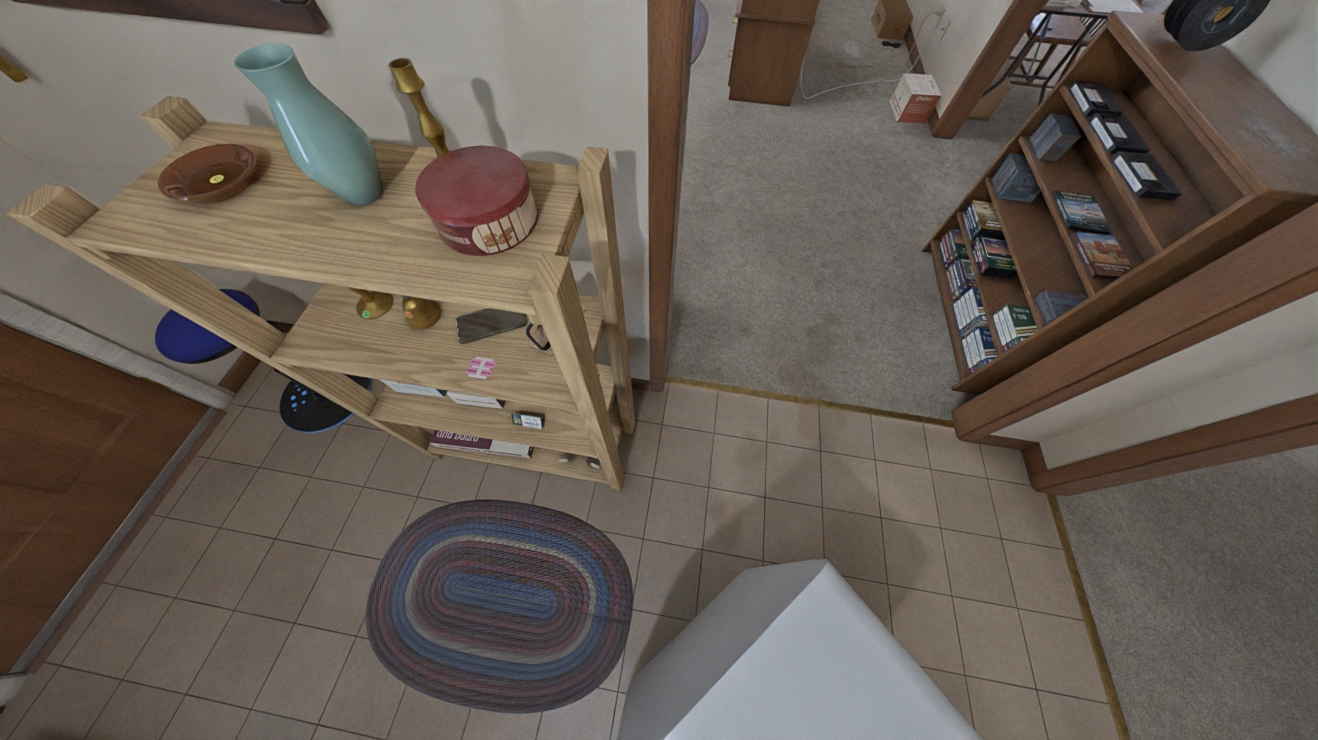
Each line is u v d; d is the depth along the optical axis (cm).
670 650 125.6
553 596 147.0
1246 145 100.5
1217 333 100.5
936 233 222.7
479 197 55.8
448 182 57.2
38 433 129.7
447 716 130.8
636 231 105.2
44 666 135.4
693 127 290.7
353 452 172.2
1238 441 110.6
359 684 134.4
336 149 56.4
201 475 166.5
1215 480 172.3
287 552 153.2
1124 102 150.2
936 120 287.3
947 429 181.6
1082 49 356.9
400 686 134.4
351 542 155.2
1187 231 117.1
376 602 145.2
